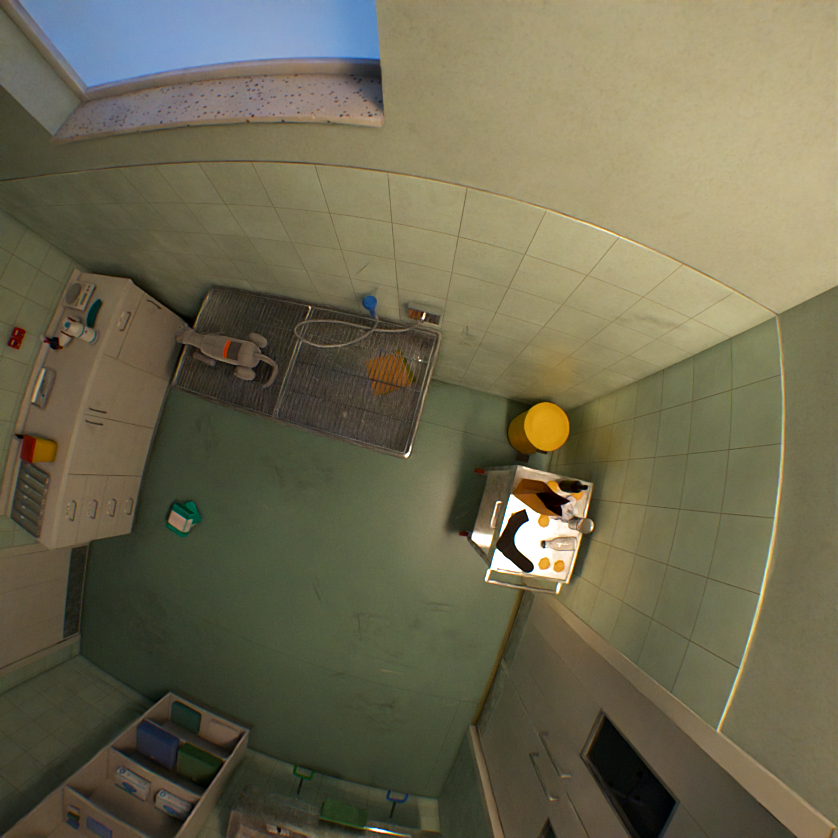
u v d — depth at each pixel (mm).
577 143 528
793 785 297
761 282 633
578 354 1449
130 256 1489
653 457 1233
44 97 548
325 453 2418
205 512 2333
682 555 902
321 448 2424
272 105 593
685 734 607
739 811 367
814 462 527
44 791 910
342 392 1719
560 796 909
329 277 1378
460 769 1810
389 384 1602
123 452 2029
